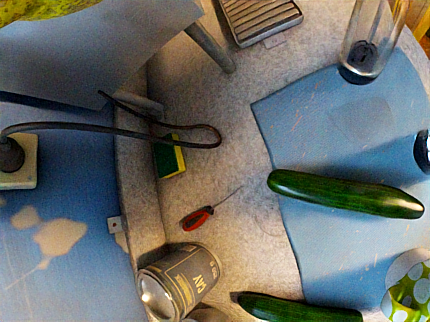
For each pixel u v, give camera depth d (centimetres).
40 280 13.6
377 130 14.9
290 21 19.1
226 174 26.4
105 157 28.5
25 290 11.3
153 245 30.5
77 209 21.8
